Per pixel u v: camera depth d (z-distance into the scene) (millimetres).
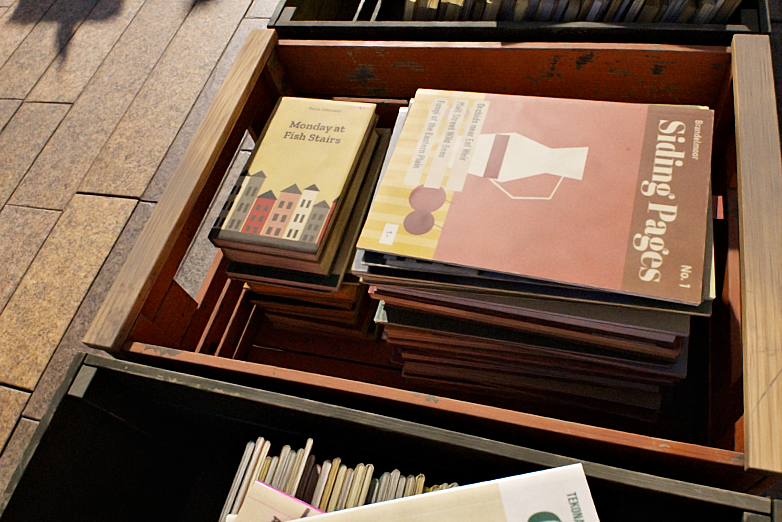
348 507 434
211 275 723
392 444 498
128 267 594
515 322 558
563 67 681
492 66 704
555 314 516
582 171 527
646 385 602
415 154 574
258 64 728
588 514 377
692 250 468
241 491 457
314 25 755
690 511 427
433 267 511
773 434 407
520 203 521
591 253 483
